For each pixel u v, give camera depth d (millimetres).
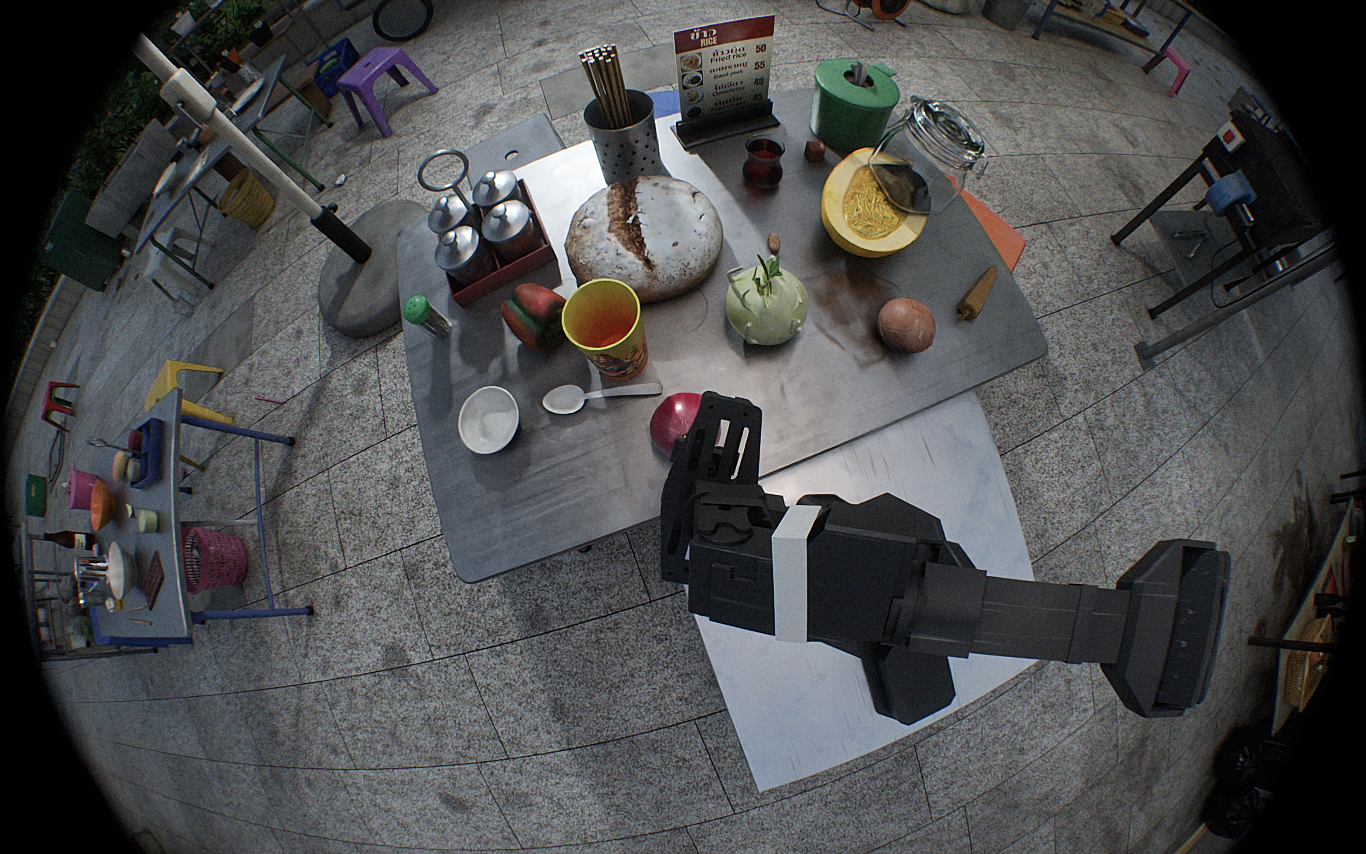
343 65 1419
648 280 555
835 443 566
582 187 655
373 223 1175
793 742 537
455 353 616
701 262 563
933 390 571
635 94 544
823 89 545
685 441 349
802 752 534
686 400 515
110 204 1180
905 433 601
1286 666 584
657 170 642
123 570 532
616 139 542
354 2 1194
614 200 560
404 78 1425
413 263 652
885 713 528
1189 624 143
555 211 649
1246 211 478
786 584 227
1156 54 1192
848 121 576
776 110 669
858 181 552
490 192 564
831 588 219
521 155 945
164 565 593
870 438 603
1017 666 530
